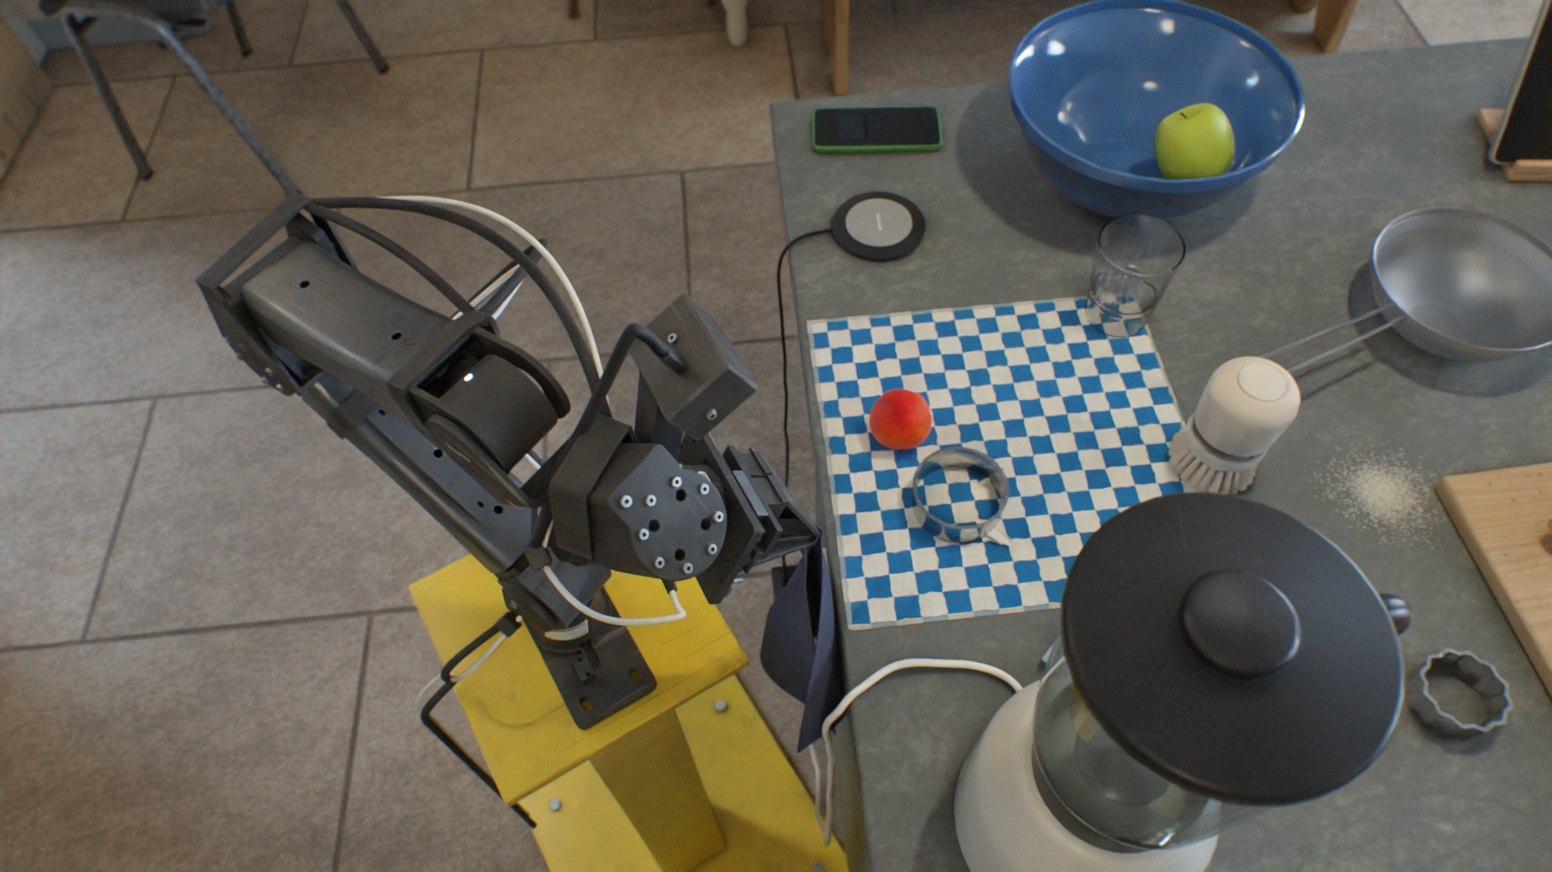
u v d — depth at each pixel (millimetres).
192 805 1696
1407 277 1019
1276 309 1023
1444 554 870
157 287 2342
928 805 769
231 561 1945
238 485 2039
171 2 2126
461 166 2535
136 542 1974
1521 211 1086
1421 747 782
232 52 2818
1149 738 427
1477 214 991
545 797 1673
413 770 1716
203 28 2138
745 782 1676
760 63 2721
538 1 2905
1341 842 746
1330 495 905
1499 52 1231
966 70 2679
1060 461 931
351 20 2620
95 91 2743
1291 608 442
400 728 1756
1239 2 2804
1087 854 608
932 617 852
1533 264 974
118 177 2552
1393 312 941
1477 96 1188
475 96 2683
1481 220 993
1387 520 889
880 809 769
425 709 857
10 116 2587
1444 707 798
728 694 1758
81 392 2181
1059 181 1026
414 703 1780
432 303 2289
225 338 709
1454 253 1056
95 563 1952
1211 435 858
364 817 1676
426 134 2605
